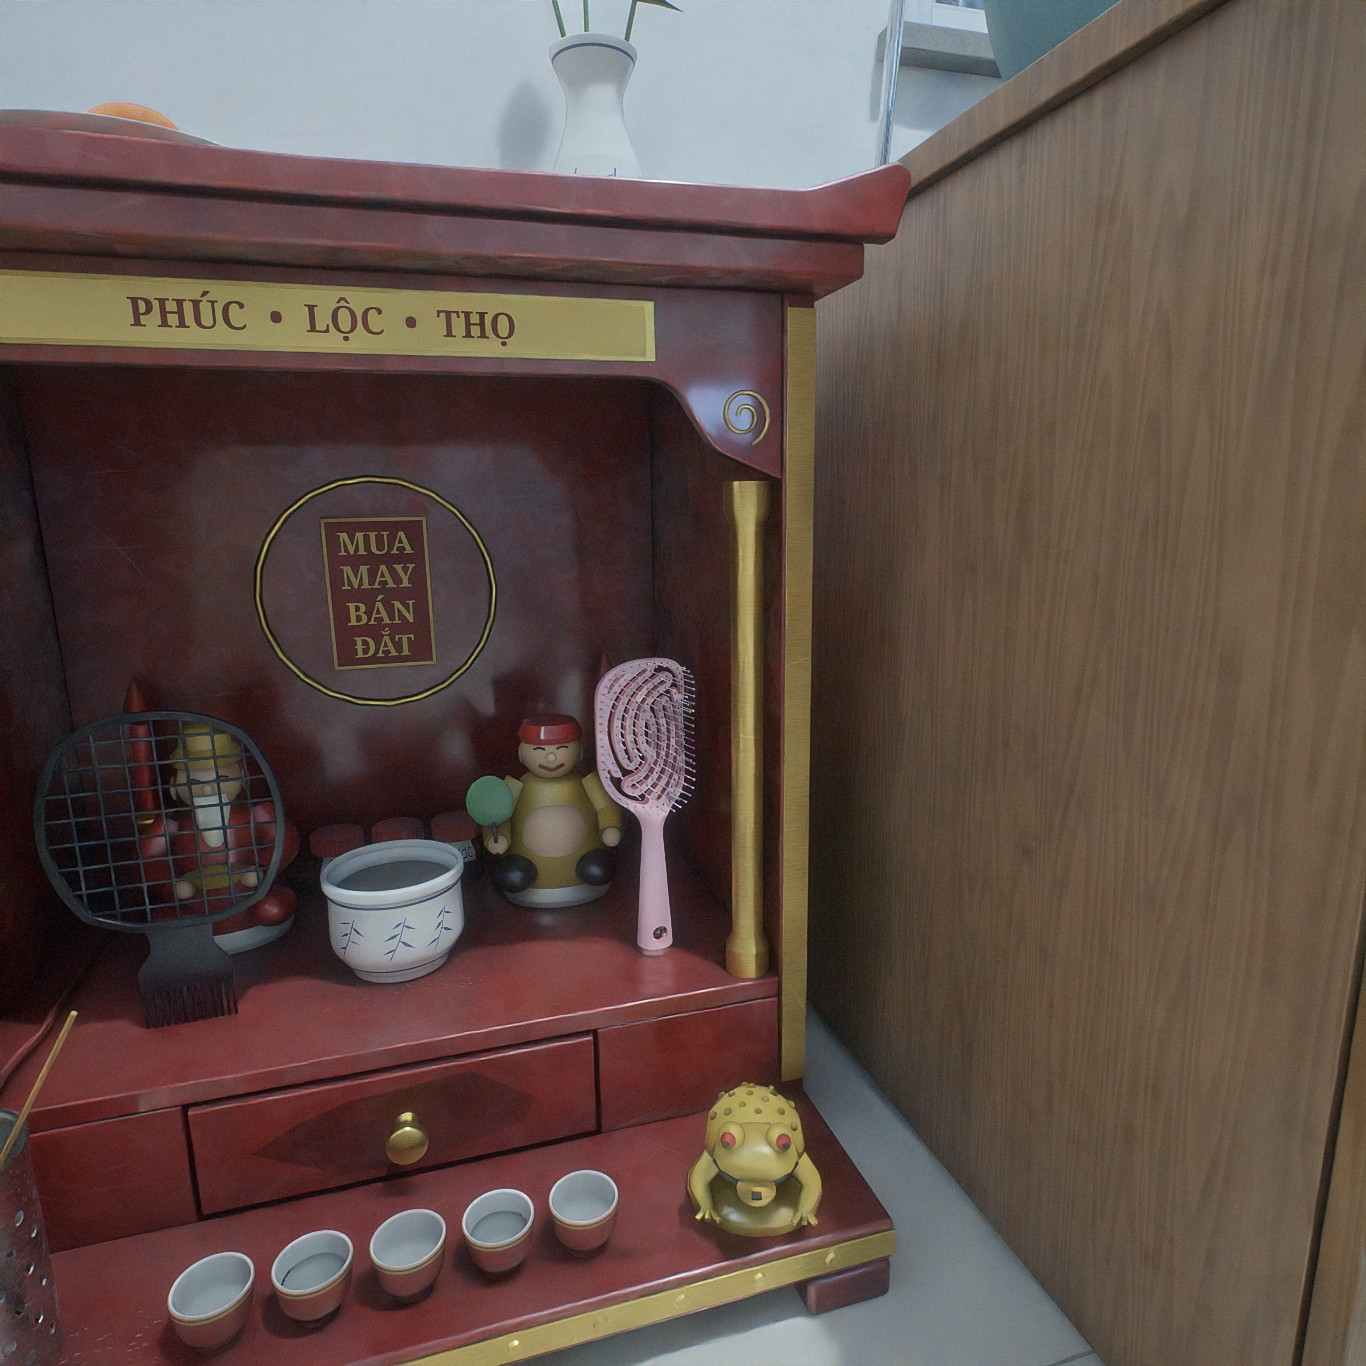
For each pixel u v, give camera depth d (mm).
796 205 516
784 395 589
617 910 792
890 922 732
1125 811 475
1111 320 459
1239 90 381
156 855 704
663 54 886
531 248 489
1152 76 423
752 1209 564
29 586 745
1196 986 439
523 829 788
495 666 911
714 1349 551
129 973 699
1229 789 412
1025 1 546
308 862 877
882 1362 540
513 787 797
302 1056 588
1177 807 442
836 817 815
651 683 678
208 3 773
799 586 616
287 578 838
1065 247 486
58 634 794
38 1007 653
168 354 485
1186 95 406
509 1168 622
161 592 810
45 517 773
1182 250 415
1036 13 543
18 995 670
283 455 817
